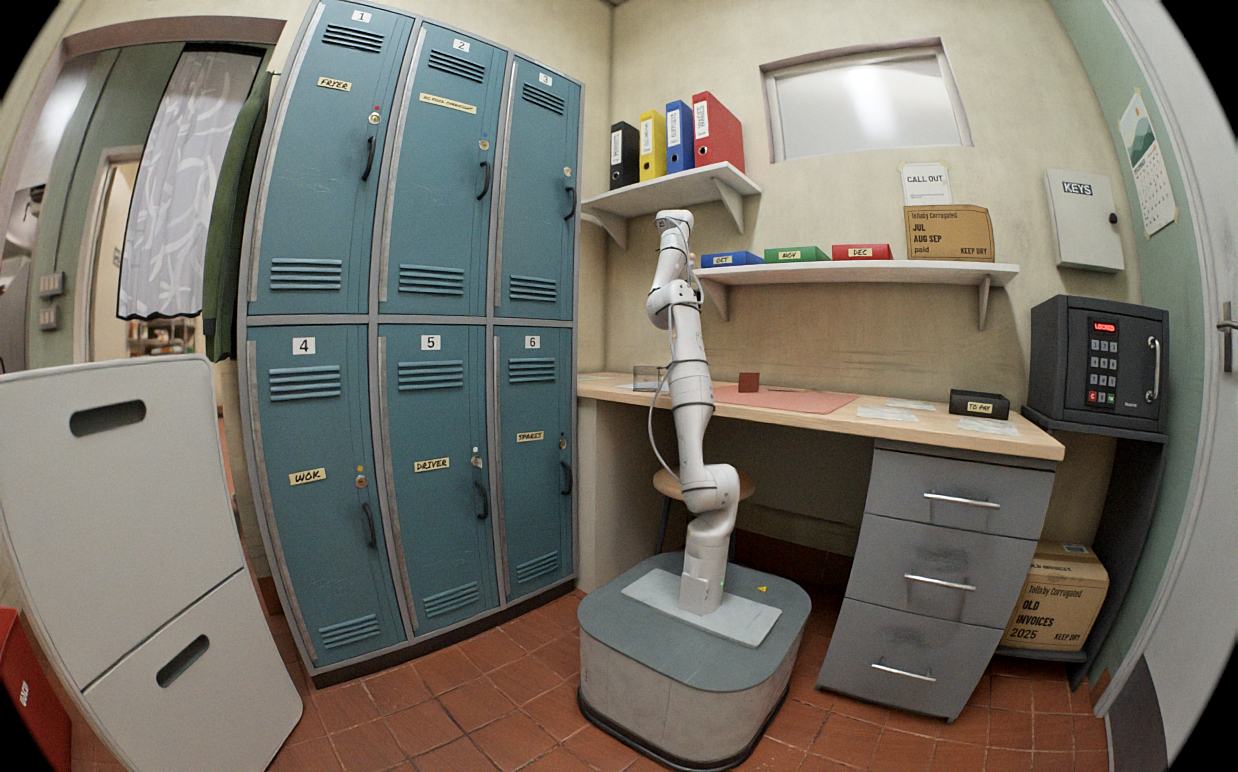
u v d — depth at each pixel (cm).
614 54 183.8
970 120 83.0
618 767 65.5
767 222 142.9
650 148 141.4
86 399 24.0
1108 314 46.0
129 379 33.1
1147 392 37.6
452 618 102.7
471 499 106.5
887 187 110.1
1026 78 60.9
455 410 101.4
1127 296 53.0
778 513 148.6
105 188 85.8
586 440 133.0
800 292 137.6
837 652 79.0
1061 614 53.0
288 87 56.5
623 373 196.3
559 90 112.3
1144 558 34.9
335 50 61.4
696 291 123.3
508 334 111.1
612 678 73.6
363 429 83.8
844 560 130.2
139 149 94.1
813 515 133.2
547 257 118.0
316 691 71.6
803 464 135.5
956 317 100.5
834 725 69.6
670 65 161.6
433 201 90.0
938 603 63.3
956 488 62.5
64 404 19.5
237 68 80.0
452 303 97.9
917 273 95.6
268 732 47.1
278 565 67.5
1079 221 59.4
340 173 71.7
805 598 85.1
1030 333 82.6
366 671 83.7
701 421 82.1
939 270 87.0
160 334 246.1
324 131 66.3
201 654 38.4
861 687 73.5
